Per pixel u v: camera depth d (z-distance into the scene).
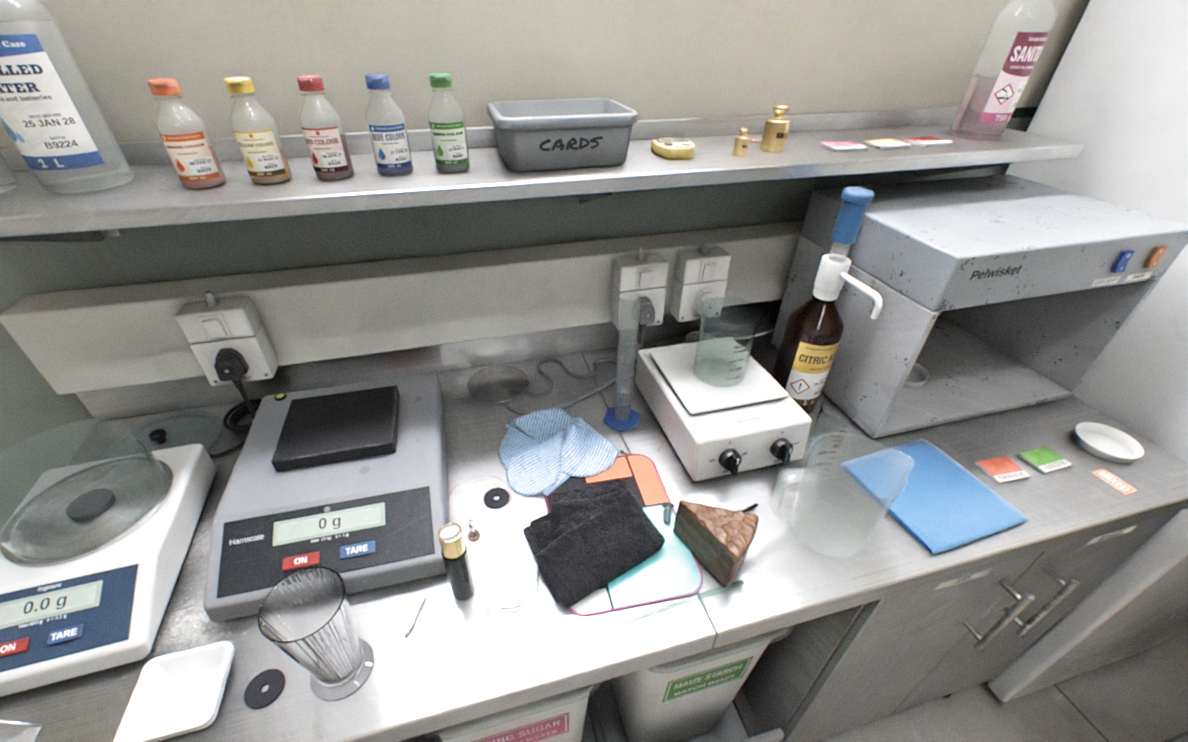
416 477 0.686
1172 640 1.474
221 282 0.803
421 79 0.755
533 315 0.940
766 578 0.662
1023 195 0.894
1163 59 0.837
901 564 0.680
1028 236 0.732
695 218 1.012
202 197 0.592
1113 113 0.909
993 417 0.927
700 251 0.931
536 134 0.659
